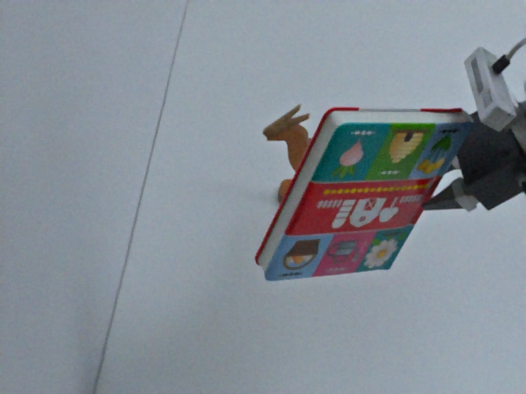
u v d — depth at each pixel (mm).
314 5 1898
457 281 1455
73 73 1053
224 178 1563
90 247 1198
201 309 1385
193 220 1497
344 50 1809
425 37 1855
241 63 1761
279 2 1896
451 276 1460
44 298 1003
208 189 1544
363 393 1311
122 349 1329
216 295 1403
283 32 1832
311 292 1420
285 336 1364
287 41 1815
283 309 1395
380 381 1326
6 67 828
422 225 1526
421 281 1450
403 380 1330
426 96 1738
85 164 1140
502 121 1000
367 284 1438
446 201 1080
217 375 1313
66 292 1094
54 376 1068
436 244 1501
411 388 1322
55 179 1012
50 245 1011
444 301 1427
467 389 1327
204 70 1740
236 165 1585
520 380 1344
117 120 1303
